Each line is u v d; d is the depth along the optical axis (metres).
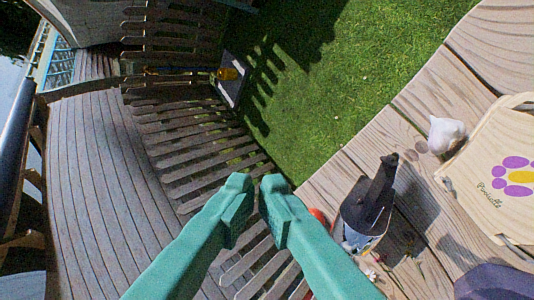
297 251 0.075
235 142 1.518
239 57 1.493
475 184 0.185
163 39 1.222
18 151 0.917
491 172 0.161
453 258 0.250
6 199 0.757
